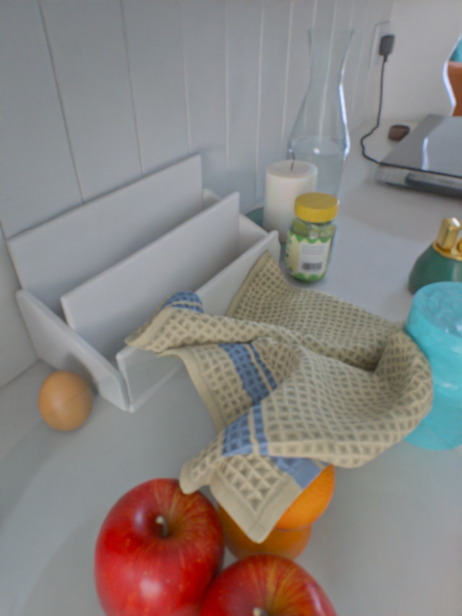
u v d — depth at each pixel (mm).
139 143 470
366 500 329
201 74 518
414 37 1006
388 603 276
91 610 276
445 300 326
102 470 352
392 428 254
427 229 659
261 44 604
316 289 543
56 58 359
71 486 341
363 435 247
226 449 243
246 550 266
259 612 203
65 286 425
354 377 319
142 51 432
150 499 254
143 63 438
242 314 482
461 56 2979
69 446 370
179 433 377
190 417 390
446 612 273
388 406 276
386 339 386
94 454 363
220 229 515
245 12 550
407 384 288
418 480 341
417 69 1035
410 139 862
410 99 1075
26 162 367
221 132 590
